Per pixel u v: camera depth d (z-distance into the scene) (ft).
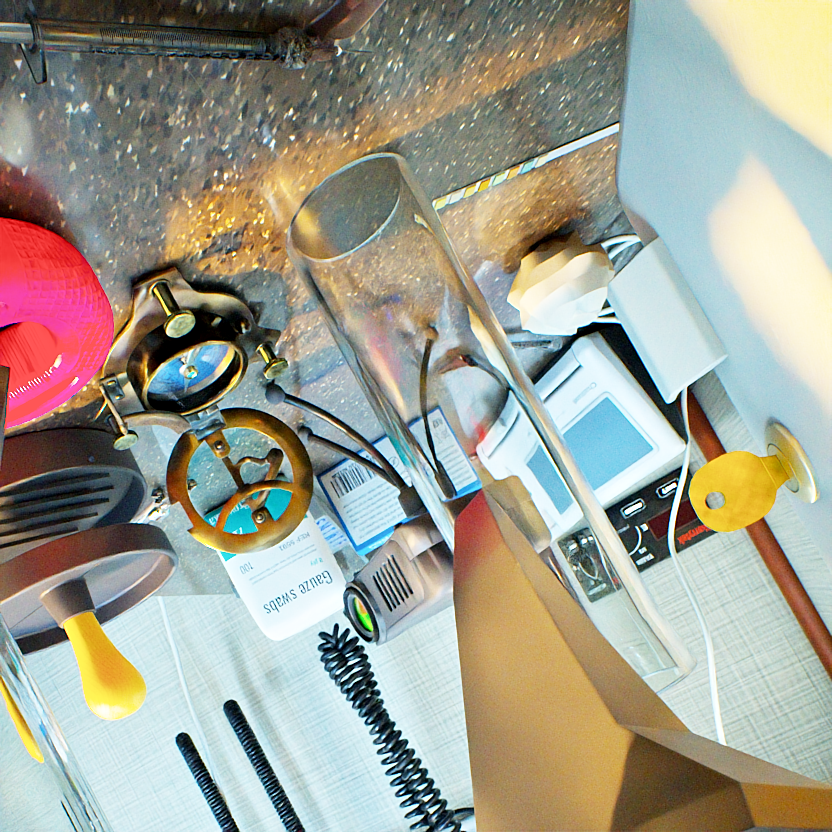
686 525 2.679
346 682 2.640
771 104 0.461
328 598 1.824
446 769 3.058
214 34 0.652
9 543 1.369
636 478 2.151
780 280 0.572
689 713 2.765
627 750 0.375
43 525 1.365
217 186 0.852
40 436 1.133
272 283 1.084
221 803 2.941
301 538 1.818
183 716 3.386
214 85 0.726
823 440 0.653
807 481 0.718
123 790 3.525
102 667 1.253
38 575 1.101
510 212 1.235
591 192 1.311
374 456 1.452
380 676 3.095
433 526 1.268
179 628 3.342
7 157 0.687
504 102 0.967
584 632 0.424
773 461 0.751
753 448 2.288
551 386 2.118
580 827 0.404
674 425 2.028
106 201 0.792
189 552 2.093
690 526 2.676
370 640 1.601
